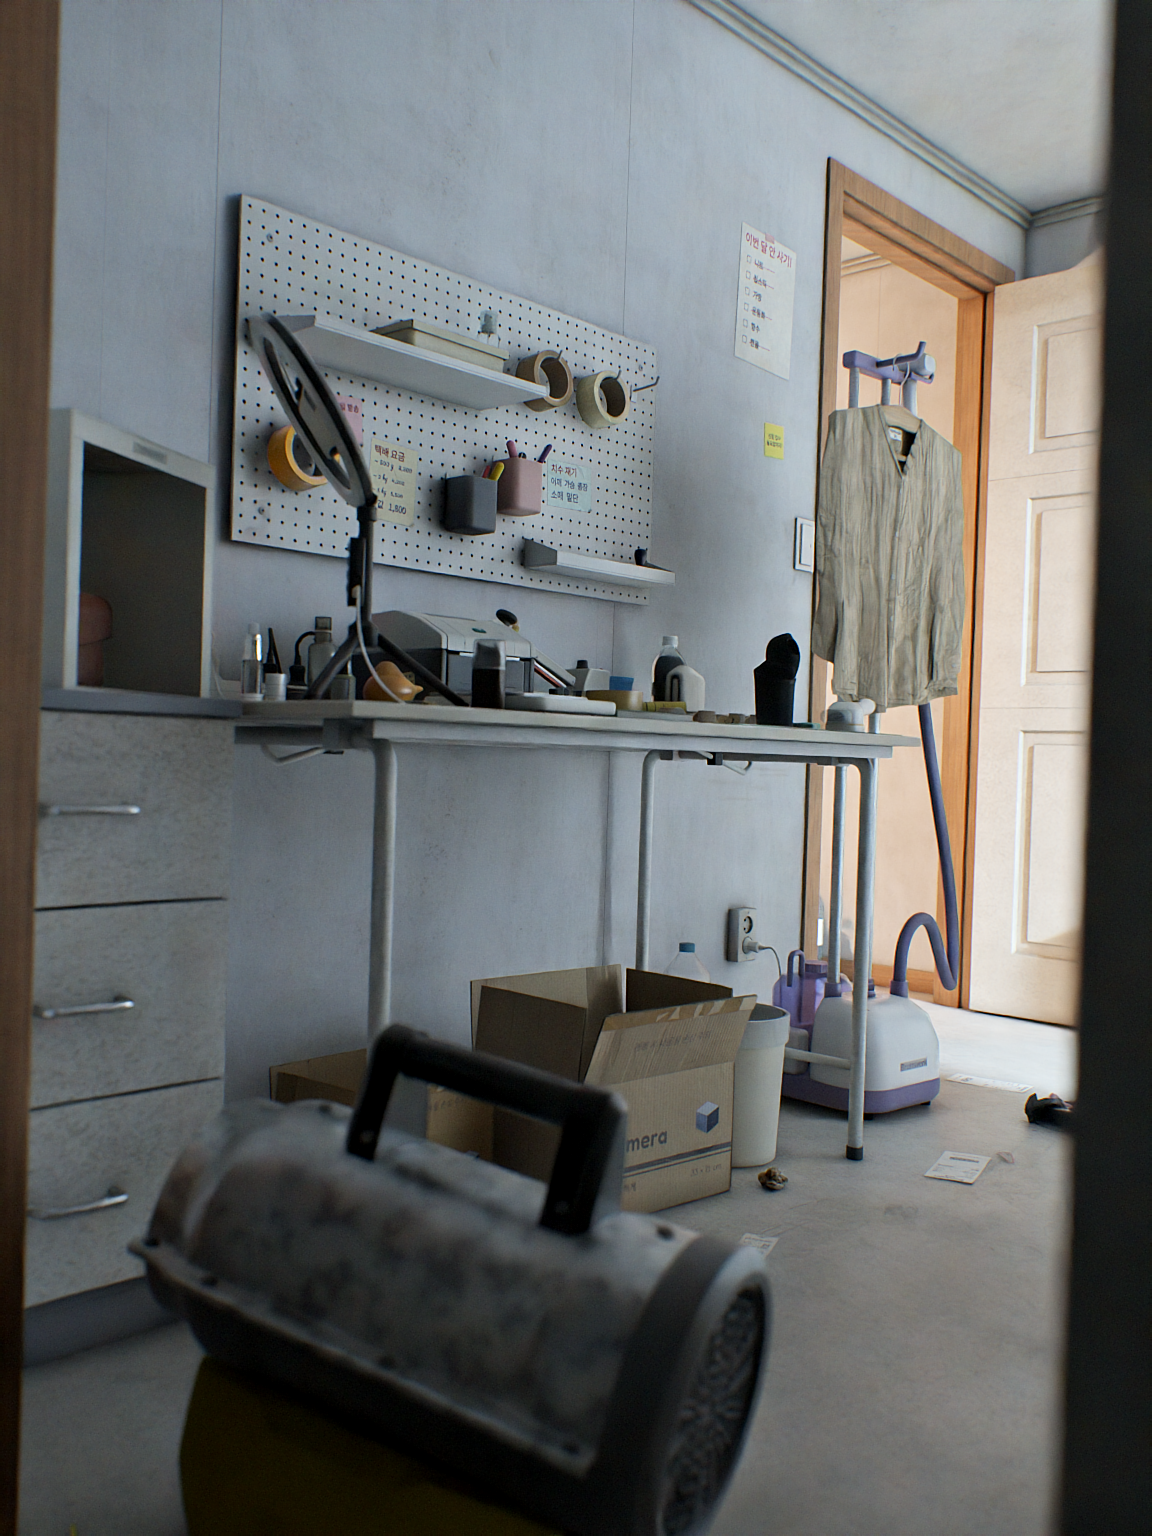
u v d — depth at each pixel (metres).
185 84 2.029
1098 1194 0.415
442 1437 1.003
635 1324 0.955
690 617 2.933
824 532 2.600
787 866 3.226
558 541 2.603
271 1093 1.934
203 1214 1.105
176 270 2.027
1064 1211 0.422
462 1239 1.034
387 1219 1.059
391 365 2.178
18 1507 1.125
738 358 3.028
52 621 1.470
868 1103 2.643
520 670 2.159
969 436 3.950
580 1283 0.986
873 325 4.357
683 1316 0.948
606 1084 1.999
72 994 1.490
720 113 2.955
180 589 1.763
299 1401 1.092
